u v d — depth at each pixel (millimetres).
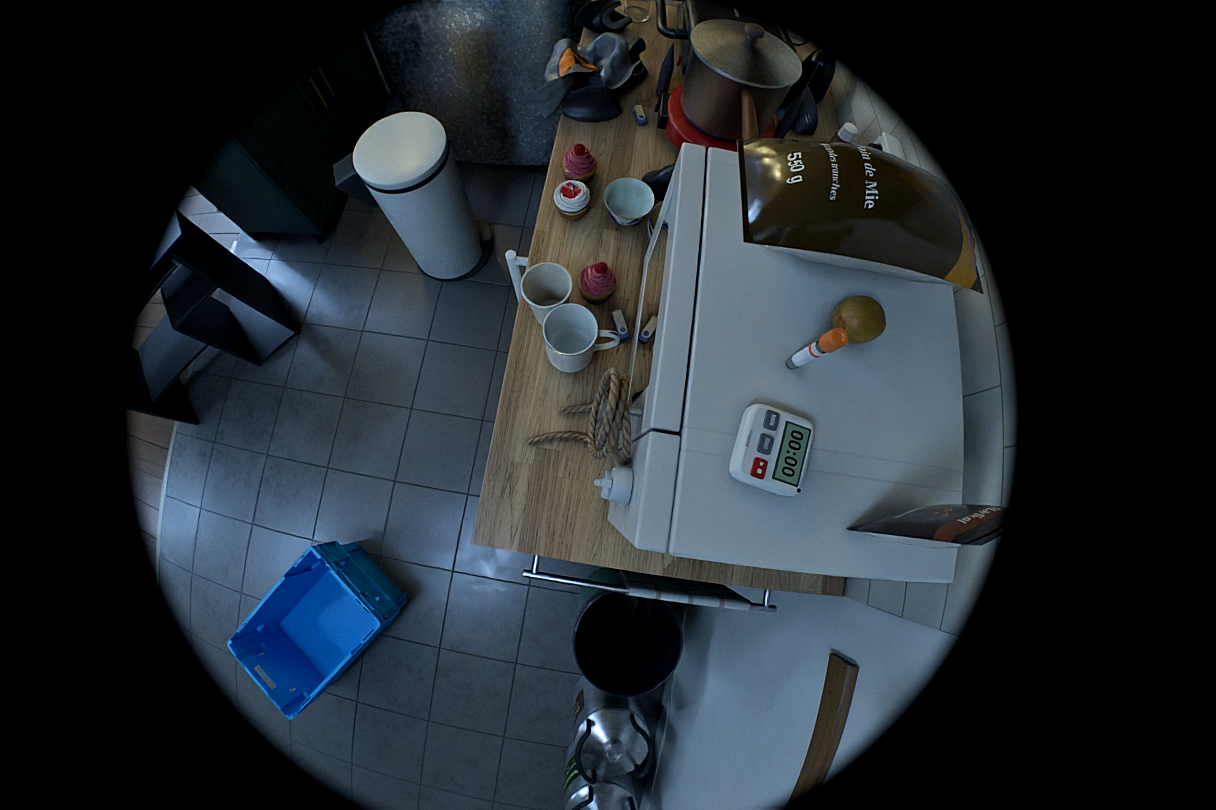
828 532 348
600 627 1408
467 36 1116
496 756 1336
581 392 647
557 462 627
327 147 1498
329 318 1633
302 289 1657
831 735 510
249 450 1532
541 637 1419
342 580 1180
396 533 1481
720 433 364
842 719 508
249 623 1163
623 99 757
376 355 1604
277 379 1585
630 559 602
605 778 1090
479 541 605
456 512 1496
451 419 1559
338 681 1377
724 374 374
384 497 1504
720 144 672
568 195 659
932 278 343
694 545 346
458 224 1381
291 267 1678
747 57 525
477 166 1768
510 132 1538
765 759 681
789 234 327
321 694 1241
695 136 676
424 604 1436
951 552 343
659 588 706
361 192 1170
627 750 1064
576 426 637
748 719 792
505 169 1765
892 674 452
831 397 371
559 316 599
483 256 1669
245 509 1488
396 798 1291
